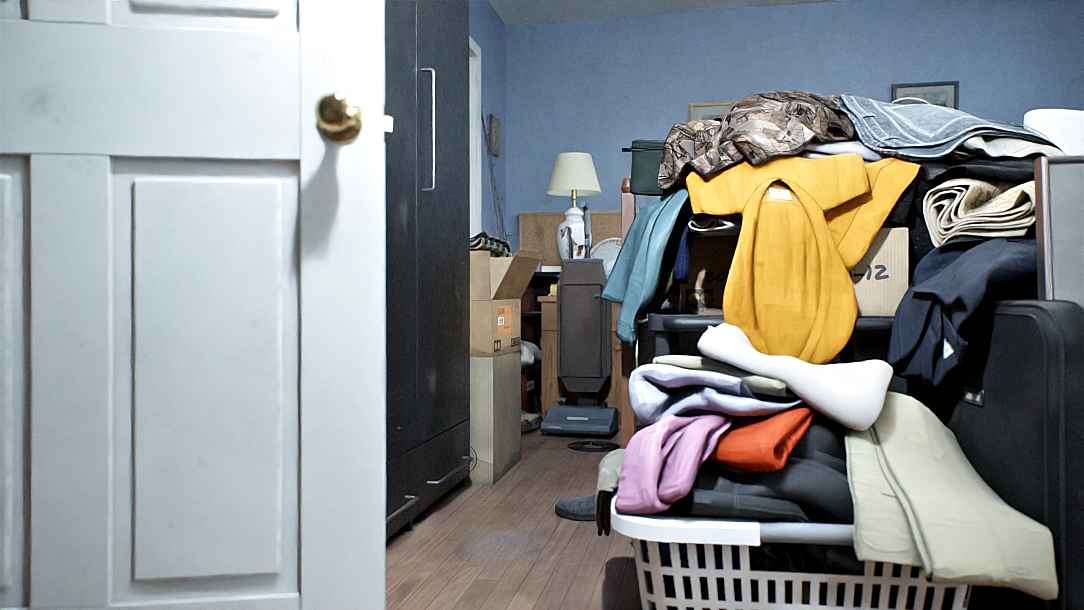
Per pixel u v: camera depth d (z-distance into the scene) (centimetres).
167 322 109.7
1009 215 159.5
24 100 107.1
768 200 178.9
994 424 140.6
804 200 179.4
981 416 144.7
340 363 112.0
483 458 276.8
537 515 239.0
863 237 178.8
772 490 132.1
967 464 145.6
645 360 269.0
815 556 133.5
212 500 110.4
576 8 485.2
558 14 495.6
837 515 130.9
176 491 109.9
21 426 108.2
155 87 109.0
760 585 133.5
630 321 205.2
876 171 180.5
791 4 479.1
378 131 112.5
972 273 146.4
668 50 493.8
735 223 184.1
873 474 130.6
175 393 109.8
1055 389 126.4
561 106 507.4
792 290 177.5
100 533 108.4
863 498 127.6
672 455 136.5
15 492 108.1
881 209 178.2
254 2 110.9
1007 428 136.7
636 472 135.6
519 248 507.9
